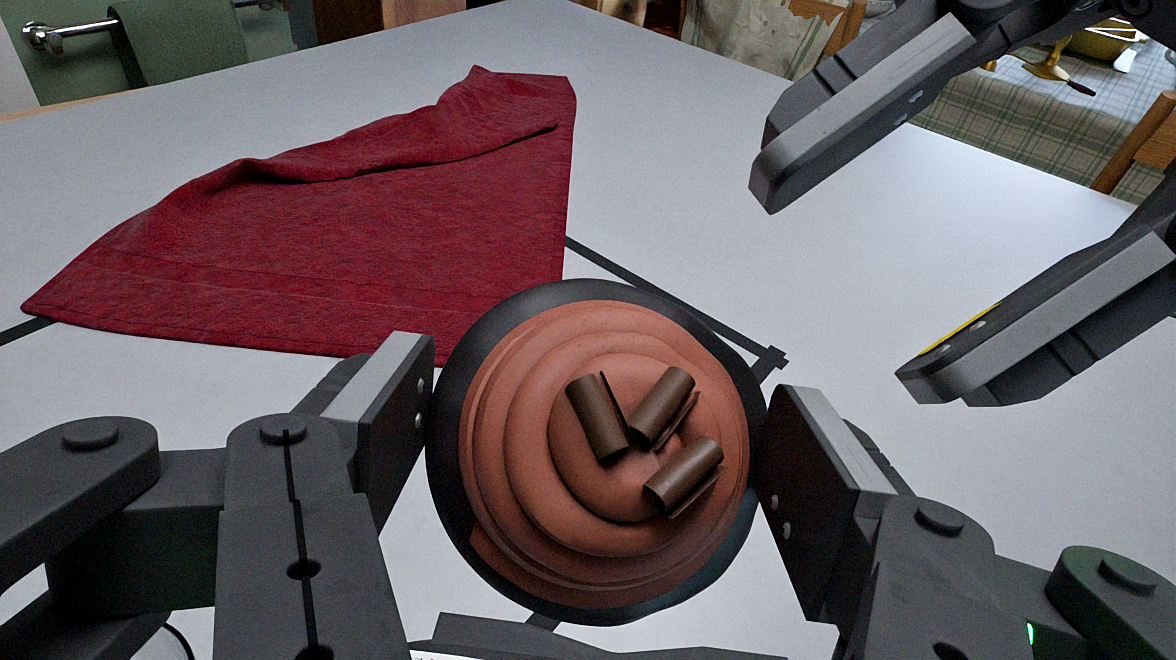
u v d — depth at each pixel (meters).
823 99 0.113
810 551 0.096
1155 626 0.067
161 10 0.960
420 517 0.408
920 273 0.669
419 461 0.438
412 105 0.822
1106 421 0.538
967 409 0.531
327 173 0.663
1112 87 1.374
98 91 1.010
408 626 0.359
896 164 0.849
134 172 0.648
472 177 0.702
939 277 0.667
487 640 0.056
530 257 0.610
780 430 0.116
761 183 0.118
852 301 0.621
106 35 0.983
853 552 0.086
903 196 0.787
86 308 0.501
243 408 0.454
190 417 0.444
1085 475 0.493
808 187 0.126
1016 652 0.054
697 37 1.285
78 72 0.979
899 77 0.107
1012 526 0.451
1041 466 0.495
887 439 0.498
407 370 0.103
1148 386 0.577
